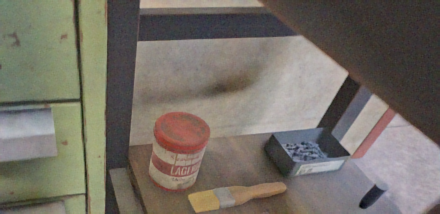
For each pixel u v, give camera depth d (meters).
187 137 0.577
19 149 0.257
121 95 0.584
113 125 0.629
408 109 0.087
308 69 0.839
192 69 0.765
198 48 0.729
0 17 0.216
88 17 0.228
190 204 0.635
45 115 0.266
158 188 0.656
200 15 0.518
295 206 0.650
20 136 0.249
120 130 0.642
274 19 0.551
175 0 0.643
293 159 0.717
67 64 0.249
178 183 0.635
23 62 0.241
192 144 0.564
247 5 0.681
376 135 1.104
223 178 0.687
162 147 0.587
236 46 0.746
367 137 1.101
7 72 0.244
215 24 0.535
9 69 0.242
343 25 0.103
